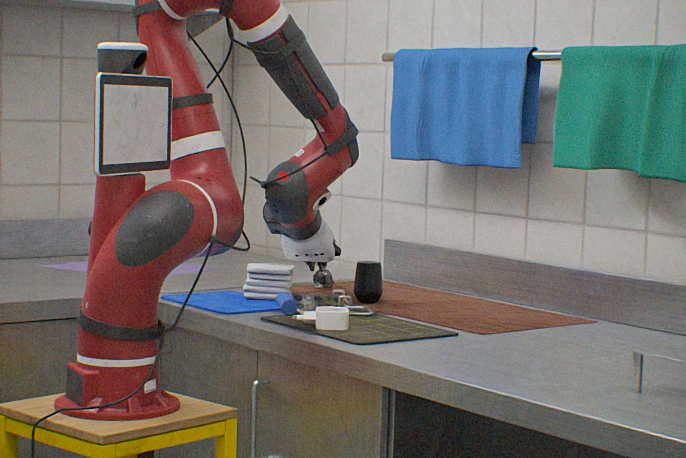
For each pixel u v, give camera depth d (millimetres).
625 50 2405
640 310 2487
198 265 3200
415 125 2839
